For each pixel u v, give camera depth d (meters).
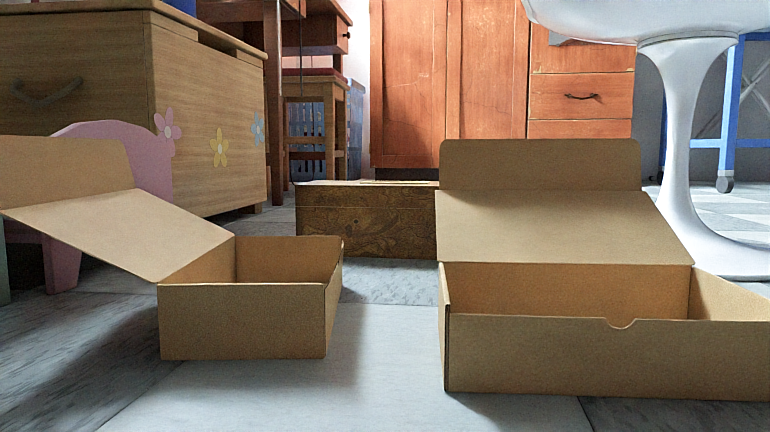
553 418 0.322
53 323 0.500
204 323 0.407
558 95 2.263
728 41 0.743
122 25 0.864
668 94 0.806
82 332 0.475
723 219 1.230
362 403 0.342
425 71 2.337
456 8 2.276
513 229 0.517
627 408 0.335
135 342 0.451
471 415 0.326
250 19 1.665
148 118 0.880
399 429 0.310
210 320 0.407
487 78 2.303
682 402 0.342
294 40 2.105
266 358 0.412
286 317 0.408
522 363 0.349
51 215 0.428
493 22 2.269
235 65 1.181
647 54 0.811
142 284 0.645
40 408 0.336
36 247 0.891
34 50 0.892
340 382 0.373
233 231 1.061
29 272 0.709
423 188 0.771
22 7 0.876
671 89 0.798
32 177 0.437
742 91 2.668
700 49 0.752
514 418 0.322
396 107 2.376
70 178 0.491
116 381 0.375
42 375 0.385
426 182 0.812
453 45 2.298
